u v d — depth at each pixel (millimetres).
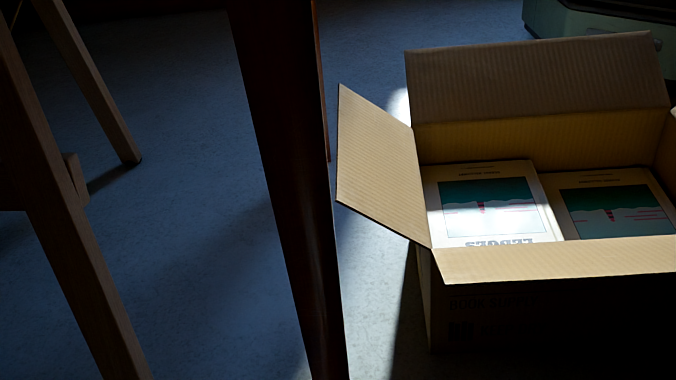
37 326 868
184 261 949
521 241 750
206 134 1244
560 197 853
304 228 446
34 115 482
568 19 1196
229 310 860
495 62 884
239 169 1134
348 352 785
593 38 886
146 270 940
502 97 861
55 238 525
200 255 957
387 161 741
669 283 685
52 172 496
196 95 1383
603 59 871
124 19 1803
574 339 748
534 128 859
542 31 1314
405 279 878
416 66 893
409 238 652
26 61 1621
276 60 359
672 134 831
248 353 798
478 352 768
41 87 1487
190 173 1138
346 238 958
